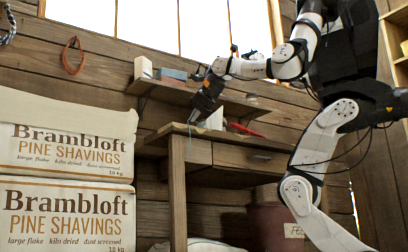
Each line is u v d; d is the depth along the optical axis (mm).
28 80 1757
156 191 1931
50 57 1844
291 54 1197
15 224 1146
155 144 1641
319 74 1367
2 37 1644
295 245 1745
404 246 2359
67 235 1204
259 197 2200
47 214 1194
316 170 1332
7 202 1155
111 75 1989
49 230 1184
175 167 1442
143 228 1838
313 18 1244
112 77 1988
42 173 1244
